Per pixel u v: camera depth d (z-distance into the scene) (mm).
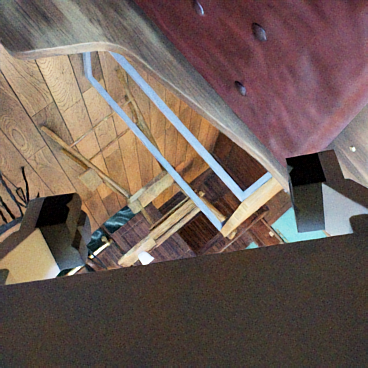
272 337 108
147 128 2782
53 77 2416
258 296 116
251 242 7992
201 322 113
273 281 118
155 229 2653
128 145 3983
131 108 3148
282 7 564
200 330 112
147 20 925
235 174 6419
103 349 112
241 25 661
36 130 2726
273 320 111
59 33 906
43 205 171
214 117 901
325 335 106
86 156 3548
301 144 754
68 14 914
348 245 122
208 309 116
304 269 119
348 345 103
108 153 3812
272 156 896
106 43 912
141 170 4830
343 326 107
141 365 108
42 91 2449
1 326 122
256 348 106
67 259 171
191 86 908
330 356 102
